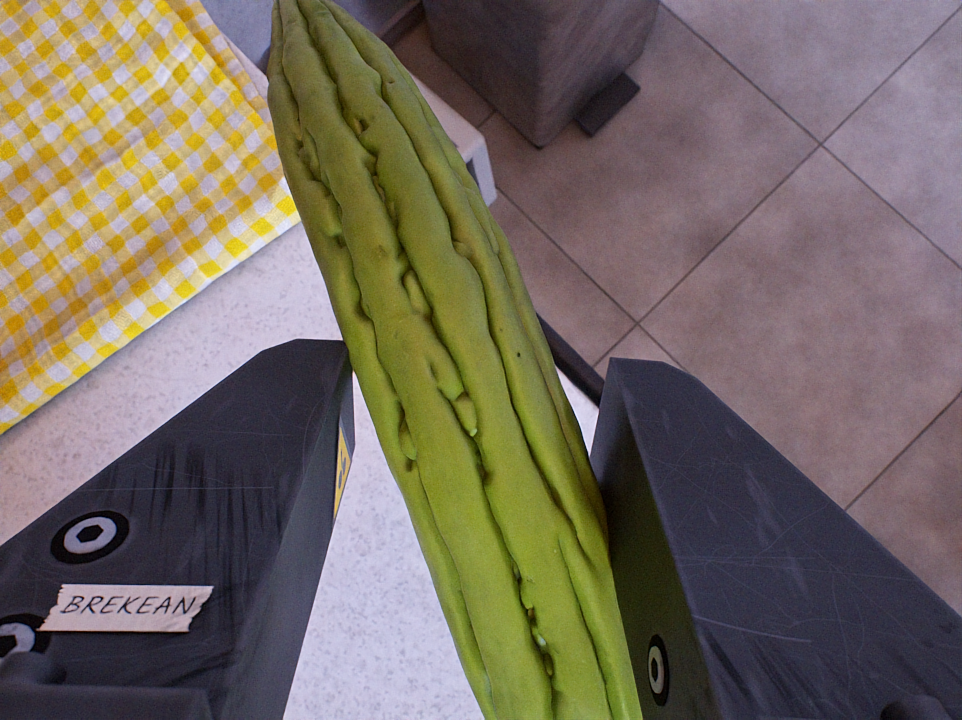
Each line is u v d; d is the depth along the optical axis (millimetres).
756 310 1105
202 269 216
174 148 227
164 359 224
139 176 227
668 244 1126
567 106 1066
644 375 117
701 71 1158
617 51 1043
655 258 1125
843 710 65
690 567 79
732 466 97
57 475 221
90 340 214
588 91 1088
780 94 1144
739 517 88
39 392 215
